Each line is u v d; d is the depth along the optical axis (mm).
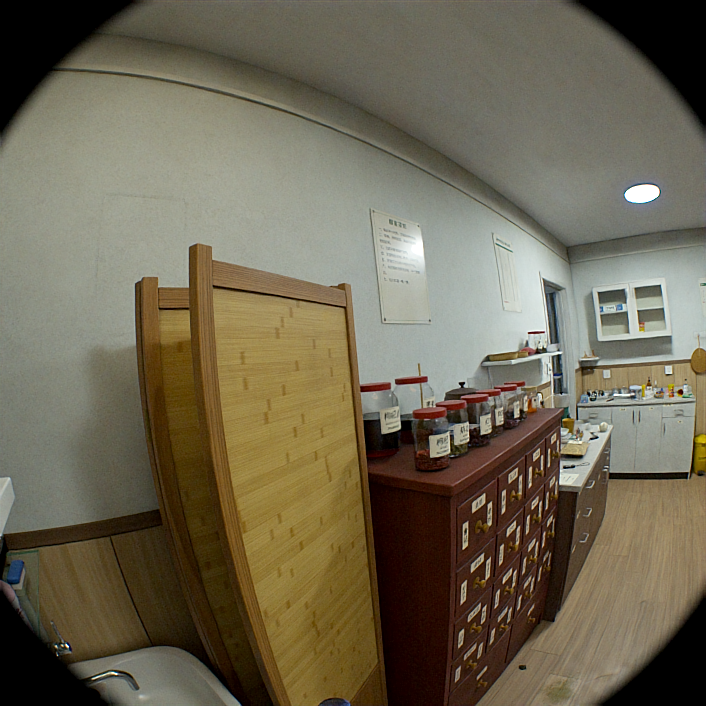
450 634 820
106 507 684
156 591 726
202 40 809
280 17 783
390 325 1414
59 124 578
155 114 781
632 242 3194
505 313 2200
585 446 1847
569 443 1913
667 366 2999
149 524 749
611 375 3542
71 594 559
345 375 885
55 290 631
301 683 574
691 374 2792
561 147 1644
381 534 975
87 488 657
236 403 554
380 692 906
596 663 1016
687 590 1161
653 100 975
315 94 1211
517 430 1225
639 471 2934
